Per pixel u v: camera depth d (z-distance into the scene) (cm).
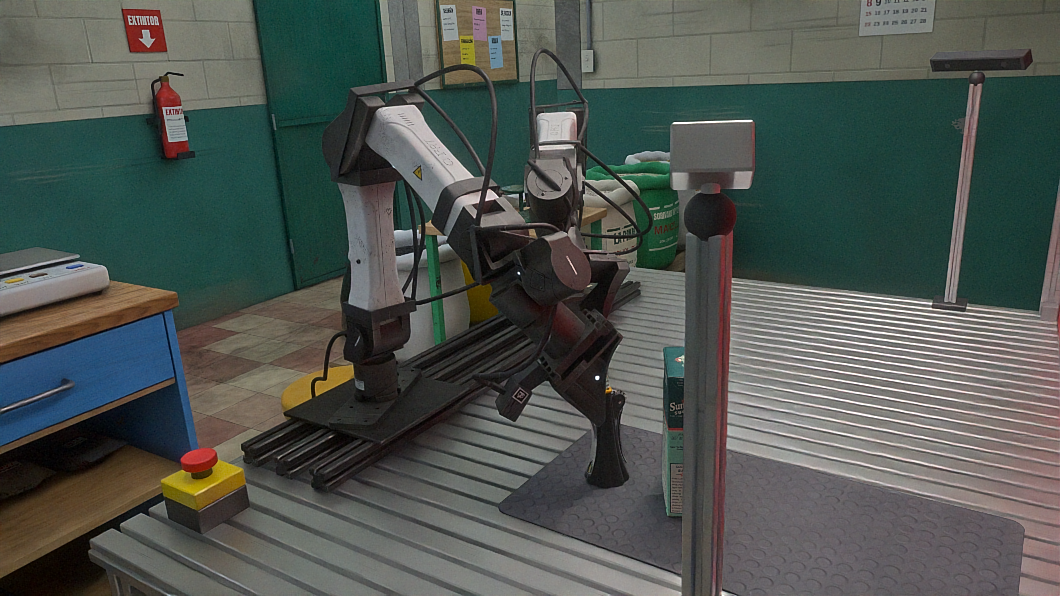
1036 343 132.2
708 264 40.4
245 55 429.8
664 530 84.7
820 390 118.1
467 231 85.6
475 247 84.0
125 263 383.6
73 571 193.3
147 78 382.5
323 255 494.7
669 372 82.9
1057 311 141.5
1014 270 342.1
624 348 139.3
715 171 38.2
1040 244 334.2
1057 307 141.4
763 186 389.9
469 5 596.4
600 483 93.7
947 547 79.5
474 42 607.3
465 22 594.5
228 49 420.1
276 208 460.6
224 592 78.5
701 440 44.1
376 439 101.6
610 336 88.0
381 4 516.8
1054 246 141.5
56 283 158.1
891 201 360.6
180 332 411.4
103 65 363.3
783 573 76.8
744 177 38.7
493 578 79.9
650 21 396.8
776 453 100.3
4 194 333.2
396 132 91.7
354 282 105.9
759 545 81.3
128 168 379.4
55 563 196.9
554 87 726.0
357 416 106.4
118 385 157.9
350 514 91.2
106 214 372.6
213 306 430.5
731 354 134.4
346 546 86.4
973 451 98.3
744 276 408.3
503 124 659.2
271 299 464.1
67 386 145.0
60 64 346.8
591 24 414.0
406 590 77.4
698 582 46.9
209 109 414.2
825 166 371.6
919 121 345.4
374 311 103.8
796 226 386.8
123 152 376.3
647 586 76.2
